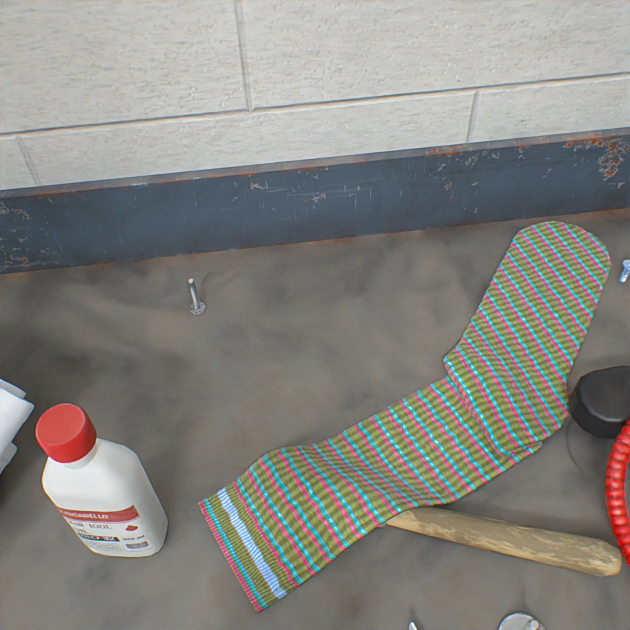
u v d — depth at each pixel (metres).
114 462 0.390
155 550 0.463
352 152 0.643
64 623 0.442
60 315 0.608
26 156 0.607
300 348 0.575
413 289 0.612
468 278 0.618
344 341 0.578
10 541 0.478
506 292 0.600
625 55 0.596
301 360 0.567
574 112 0.636
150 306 0.611
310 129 0.618
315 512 0.457
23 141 0.595
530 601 0.439
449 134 0.640
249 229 0.633
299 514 0.461
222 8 0.525
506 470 0.496
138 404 0.546
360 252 0.644
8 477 0.509
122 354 0.578
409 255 0.639
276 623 0.437
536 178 0.624
